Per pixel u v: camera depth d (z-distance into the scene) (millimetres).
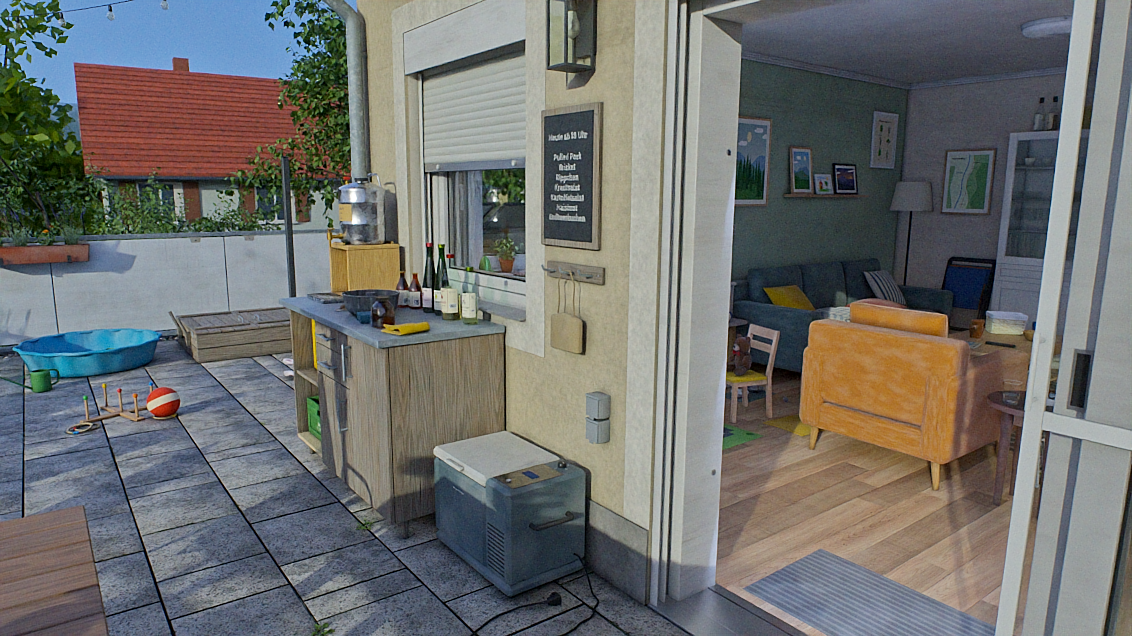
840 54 5534
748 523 3108
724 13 2131
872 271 6433
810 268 5907
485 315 3177
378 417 2844
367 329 2916
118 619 2367
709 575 2585
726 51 2241
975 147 6552
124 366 5605
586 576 2671
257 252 7271
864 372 3651
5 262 5902
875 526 3082
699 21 2166
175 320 6372
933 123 6834
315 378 3636
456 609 2451
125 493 3446
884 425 3592
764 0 1982
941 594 2554
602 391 2567
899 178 7121
